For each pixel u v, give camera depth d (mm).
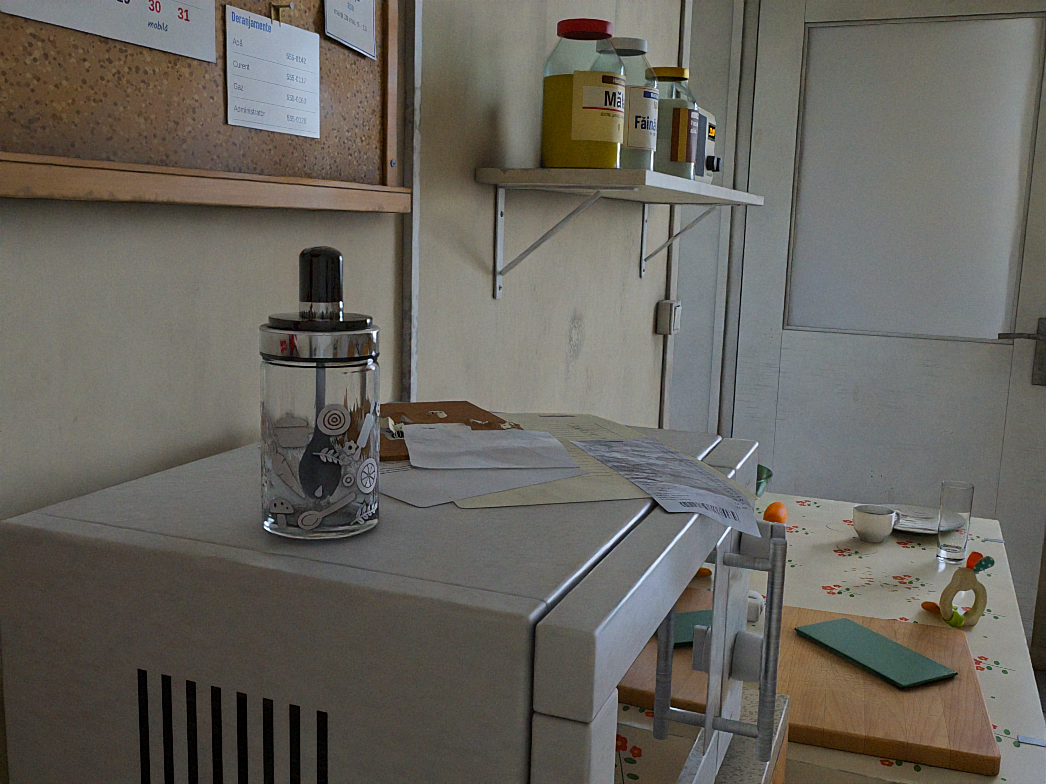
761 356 3118
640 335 2091
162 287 773
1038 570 2891
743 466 795
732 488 703
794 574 1637
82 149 674
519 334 1464
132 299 745
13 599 573
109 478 739
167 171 703
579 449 799
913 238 2917
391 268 1099
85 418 713
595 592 496
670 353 2307
